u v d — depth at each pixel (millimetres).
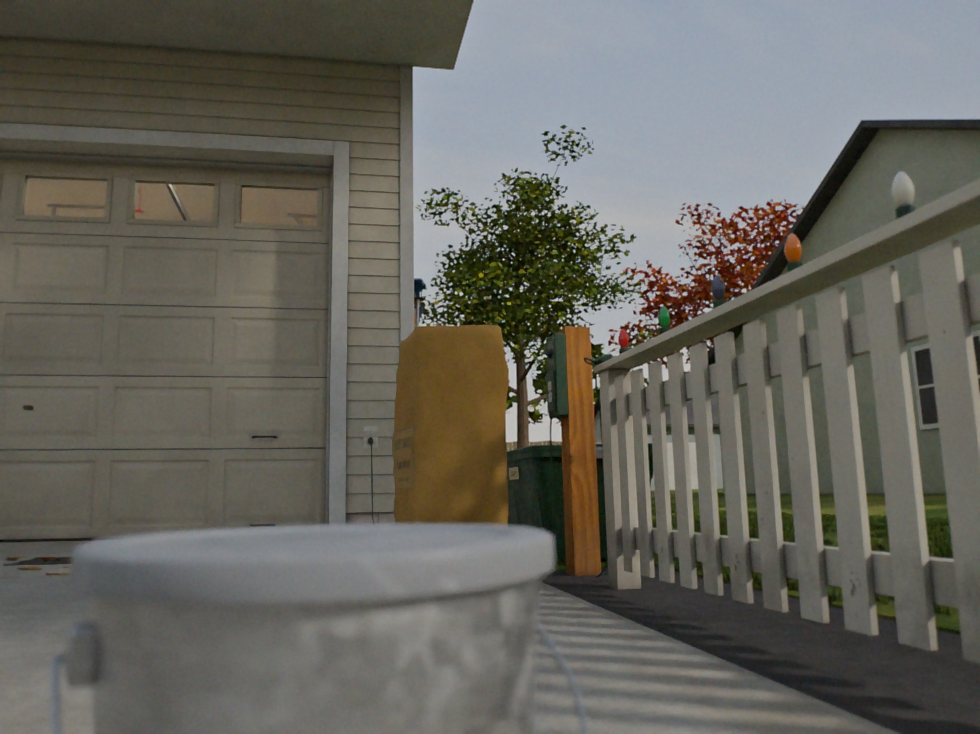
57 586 2206
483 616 323
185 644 289
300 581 281
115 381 4621
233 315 4832
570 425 2457
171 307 4764
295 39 4774
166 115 4739
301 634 286
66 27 4552
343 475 4553
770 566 1340
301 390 4840
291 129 4881
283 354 4853
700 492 1605
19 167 4722
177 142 4699
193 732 285
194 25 4590
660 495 1804
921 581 986
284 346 4863
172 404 4666
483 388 2045
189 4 4386
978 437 903
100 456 4530
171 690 290
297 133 4882
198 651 287
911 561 1005
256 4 4410
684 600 1815
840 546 1152
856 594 1113
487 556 317
